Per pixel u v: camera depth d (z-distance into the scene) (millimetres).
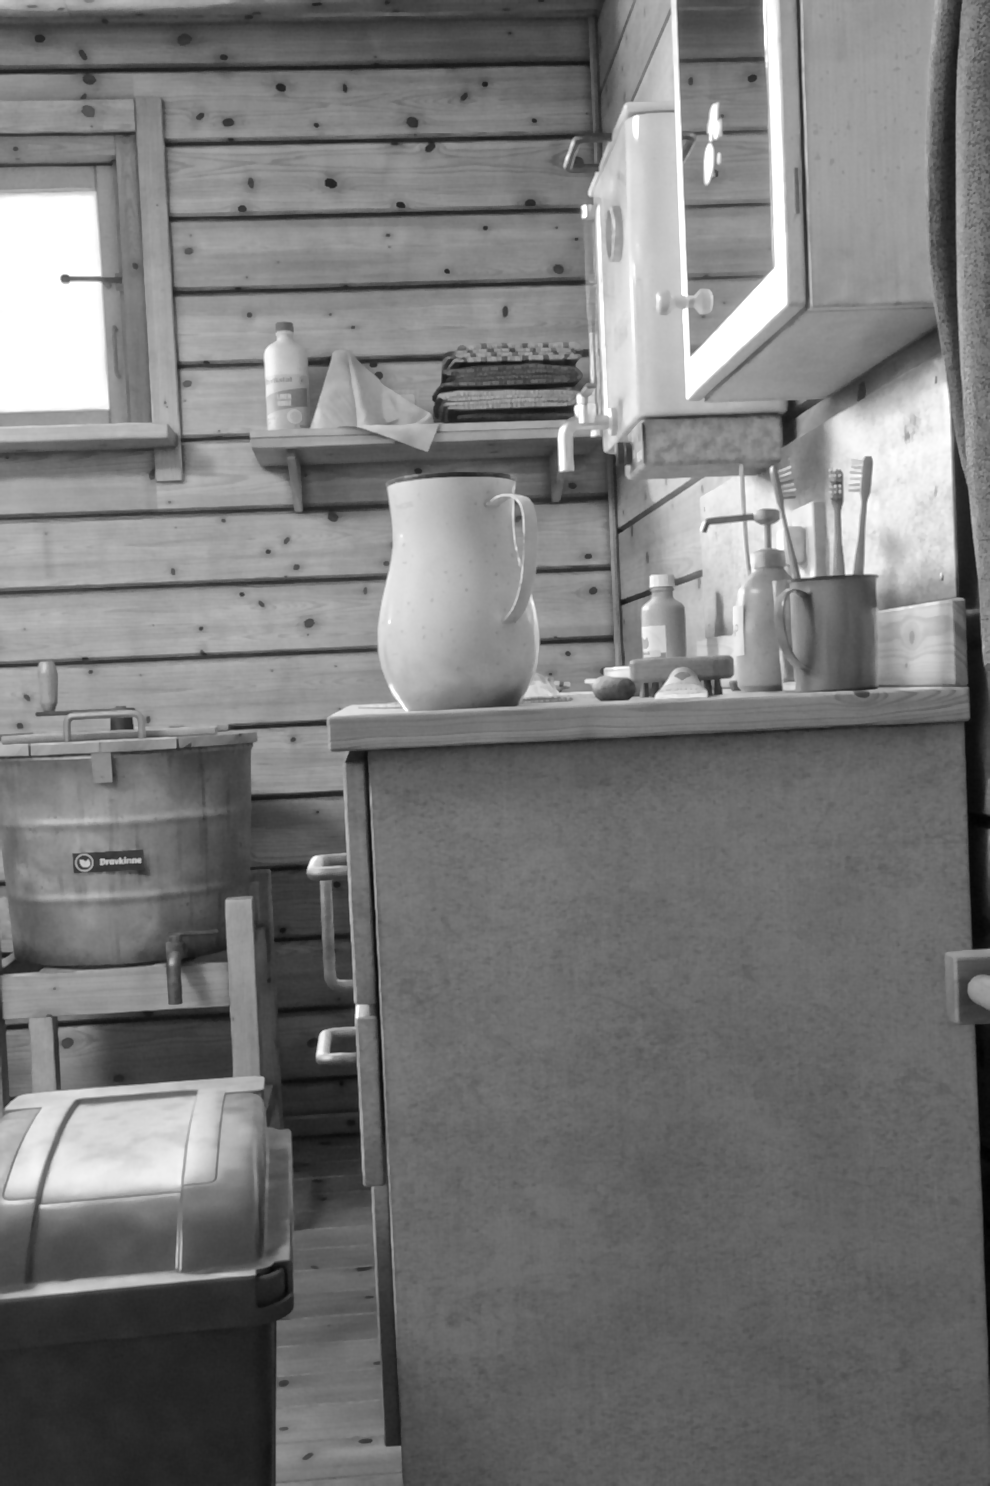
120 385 3181
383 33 3145
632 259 1823
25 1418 1202
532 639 1337
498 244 3175
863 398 1591
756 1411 1320
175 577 3151
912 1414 1330
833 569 1394
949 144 948
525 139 3188
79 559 3136
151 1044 3179
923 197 1276
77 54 3105
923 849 1314
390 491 1344
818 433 1682
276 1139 1563
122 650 3148
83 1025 3176
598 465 3203
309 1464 1849
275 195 3140
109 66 3114
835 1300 1322
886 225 1275
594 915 1297
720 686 1489
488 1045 1294
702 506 2281
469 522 1314
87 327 3191
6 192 3171
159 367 3123
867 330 1368
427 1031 1290
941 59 935
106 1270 1218
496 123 3166
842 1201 1319
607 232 1923
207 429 3146
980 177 915
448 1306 1299
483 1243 1299
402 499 1328
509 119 3168
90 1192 1286
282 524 3162
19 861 2629
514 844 1290
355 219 3153
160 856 2592
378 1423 1943
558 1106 1300
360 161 3150
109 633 3146
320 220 3148
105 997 2572
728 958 1306
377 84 3147
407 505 1324
